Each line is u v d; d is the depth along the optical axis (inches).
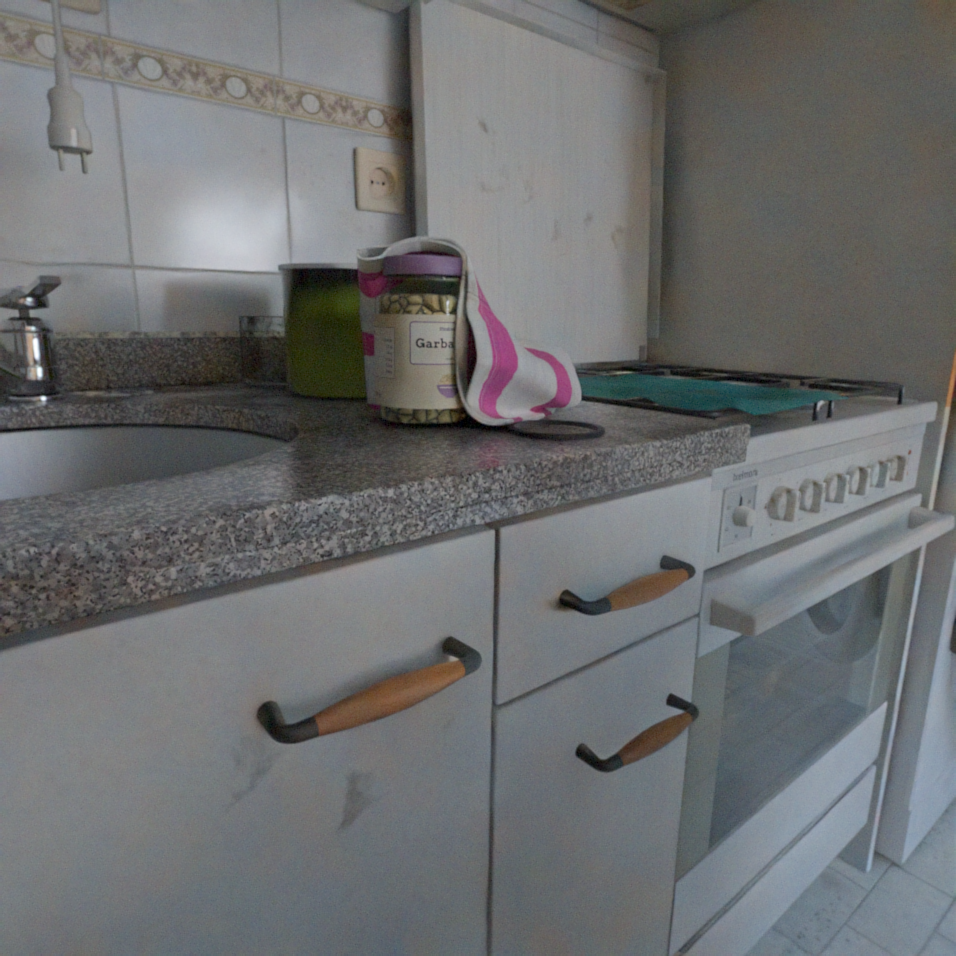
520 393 22.85
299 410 25.72
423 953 20.03
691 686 27.27
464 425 22.87
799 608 28.08
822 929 43.77
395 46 38.39
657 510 23.47
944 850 50.45
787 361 47.59
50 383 27.11
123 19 30.05
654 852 27.86
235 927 15.74
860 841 48.26
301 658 15.53
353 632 16.31
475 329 20.97
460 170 40.73
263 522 13.07
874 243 42.39
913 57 39.51
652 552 23.75
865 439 35.06
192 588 12.43
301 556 13.73
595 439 20.67
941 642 44.05
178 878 14.60
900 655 44.51
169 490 14.14
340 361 28.49
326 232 37.83
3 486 25.57
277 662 15.16
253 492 14.09
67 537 11.17
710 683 28.99
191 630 13.77
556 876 23.68
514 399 23.18
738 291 49.66
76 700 12.63
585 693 22.77
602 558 22.00
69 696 12.54
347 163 37.86
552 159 45.26
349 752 16.91
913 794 46.64
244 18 33.16
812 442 30.52
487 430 21.96
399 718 17.75
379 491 14.65
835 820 42.37
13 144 28.42
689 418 25.21
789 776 36.64
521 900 22.64
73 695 12.58
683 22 49.08
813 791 38.92
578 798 23.66
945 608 43.53
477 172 41.54
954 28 37.86
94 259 31.03
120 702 13.14
